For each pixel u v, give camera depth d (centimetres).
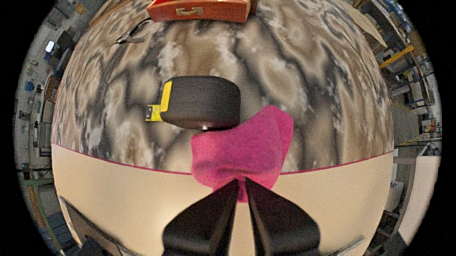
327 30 19.8
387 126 16.6
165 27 21.0
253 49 19.4
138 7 23.8
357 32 20.0
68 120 20.5
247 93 18.6
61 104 22.0
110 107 19.6
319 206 16.3
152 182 17.9
